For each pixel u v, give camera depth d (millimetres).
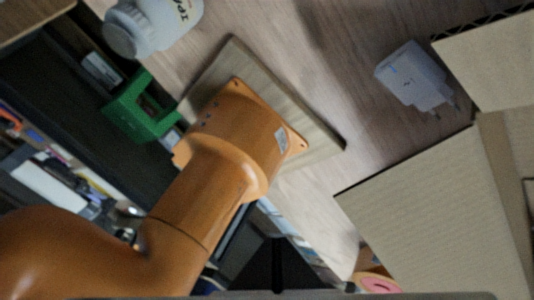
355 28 266
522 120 260
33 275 220
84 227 257
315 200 514
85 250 244
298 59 316
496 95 142
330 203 500
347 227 536
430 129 311
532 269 297
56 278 227
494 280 252
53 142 1189
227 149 337
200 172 326
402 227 211
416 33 248
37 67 1700
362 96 316
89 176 1337
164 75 433
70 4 355
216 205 316
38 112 1179
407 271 238
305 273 117
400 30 252
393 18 247
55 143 1188
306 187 495
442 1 224
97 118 1895
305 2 268
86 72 1879
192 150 371
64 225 245
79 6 1769
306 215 568
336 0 255
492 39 99
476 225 214
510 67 116
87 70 1885
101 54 1751
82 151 1273
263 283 112
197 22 336
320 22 276
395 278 242
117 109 1531
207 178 323
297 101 351
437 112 293
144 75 1542
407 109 305
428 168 184
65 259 233
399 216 204
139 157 2058
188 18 297
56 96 1750
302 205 546
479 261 237
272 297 81
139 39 269
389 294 81
